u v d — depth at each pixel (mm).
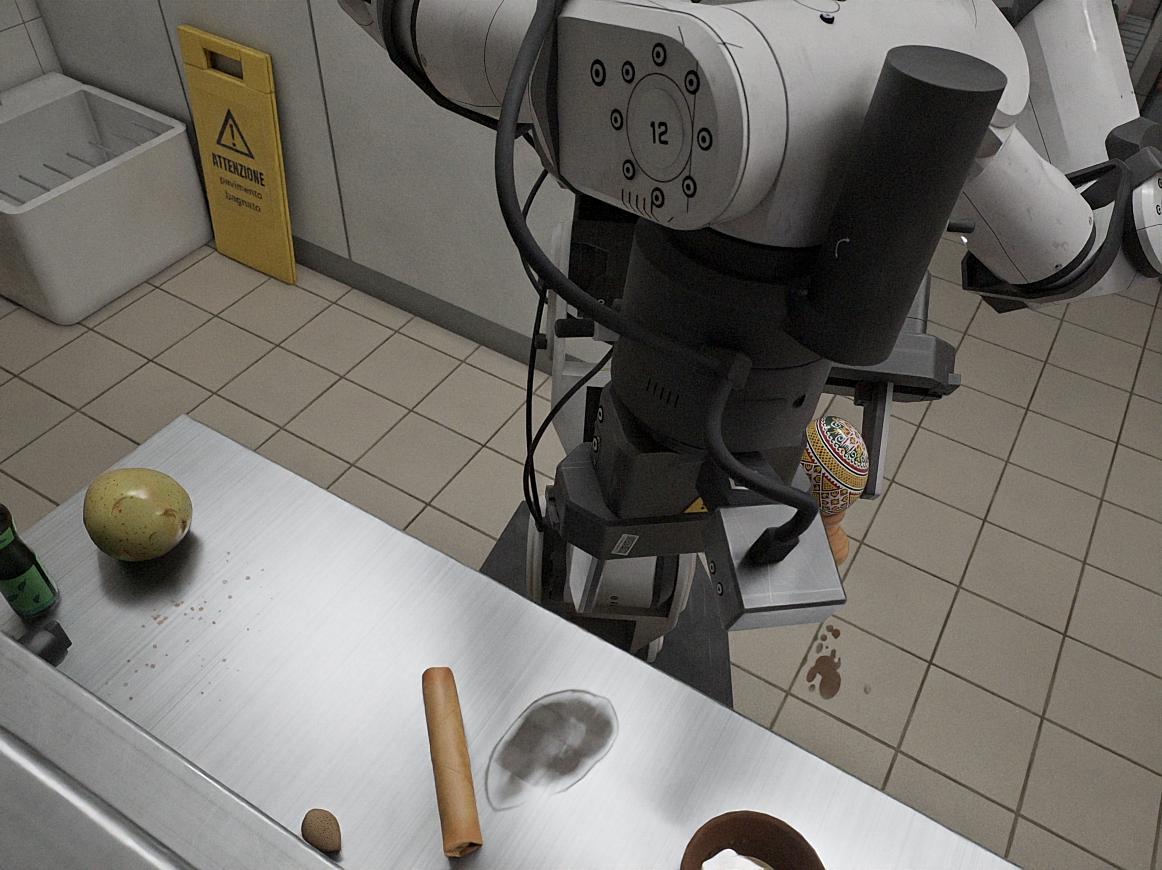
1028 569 1919
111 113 2450
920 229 284
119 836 138
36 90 2433
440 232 2147
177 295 2396
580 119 322
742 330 328
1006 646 1789
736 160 273
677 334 339
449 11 417
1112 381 2336
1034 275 640
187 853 516
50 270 2178
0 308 2326
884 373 487
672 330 340
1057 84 659
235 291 2419
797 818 630
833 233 300
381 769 640
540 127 343
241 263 2501
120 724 564
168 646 697
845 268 299
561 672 697
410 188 2109
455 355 2289
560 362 943
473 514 1948
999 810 1568
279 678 683
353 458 2040
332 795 626
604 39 299
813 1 298
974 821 1553
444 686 658
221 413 2115
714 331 331
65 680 583
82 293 2275
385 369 2242
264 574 745
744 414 351
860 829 627
